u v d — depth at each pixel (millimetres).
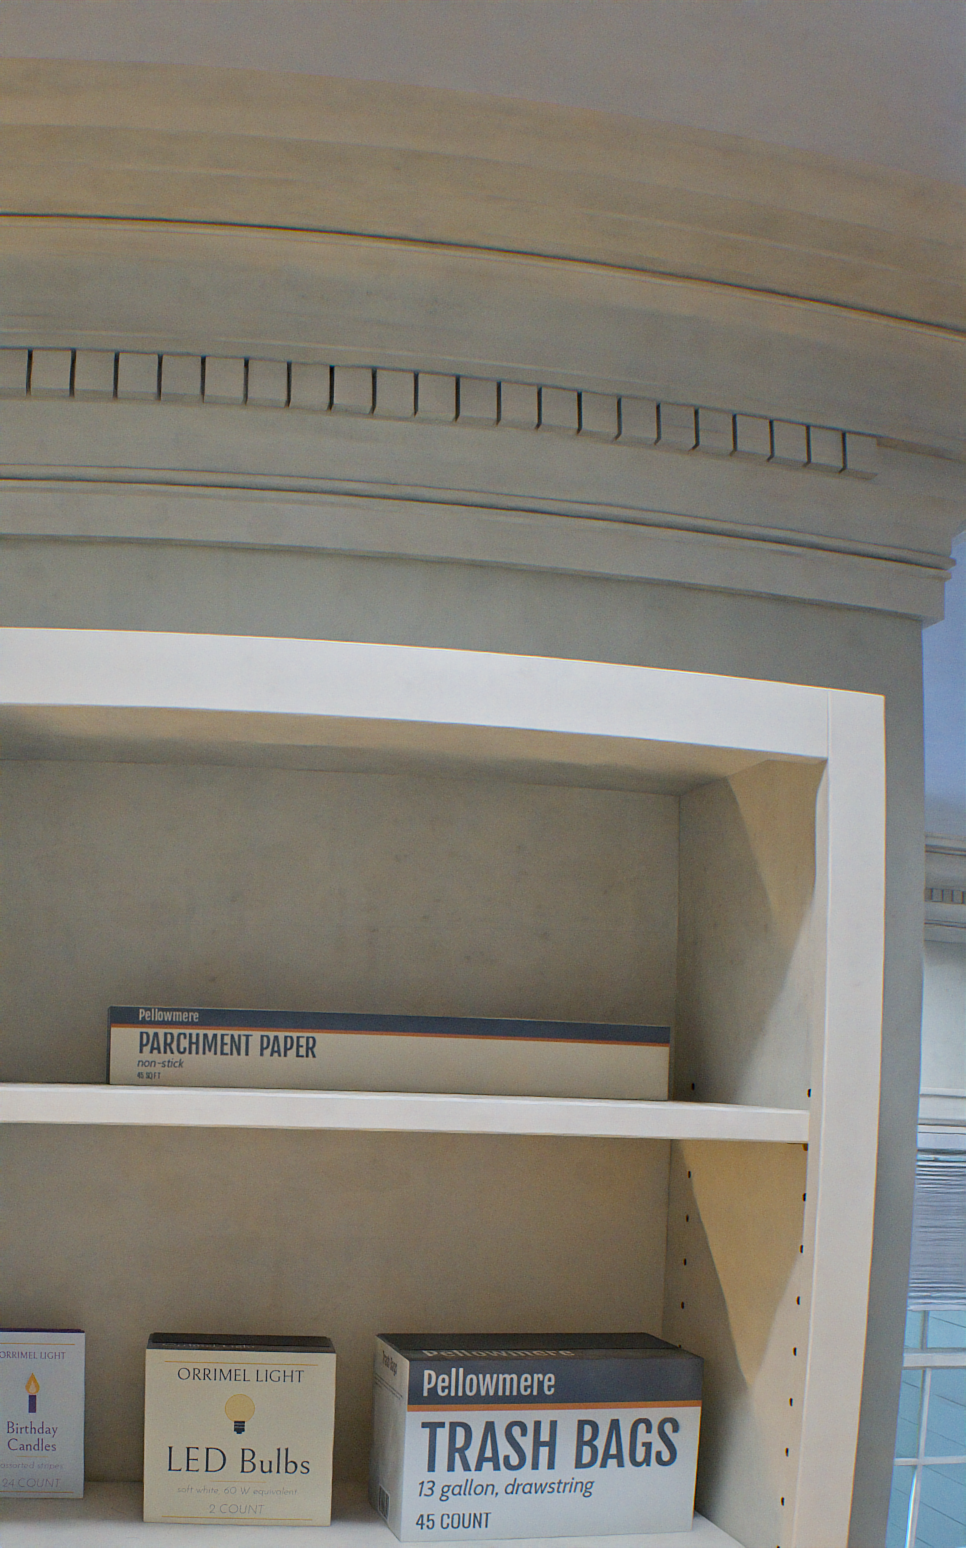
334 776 1161
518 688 872
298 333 1075
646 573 1168
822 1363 926
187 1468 1078
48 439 1107
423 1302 1203
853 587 1184
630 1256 1217
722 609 1190
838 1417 930
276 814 1159
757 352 1093
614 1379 1059
